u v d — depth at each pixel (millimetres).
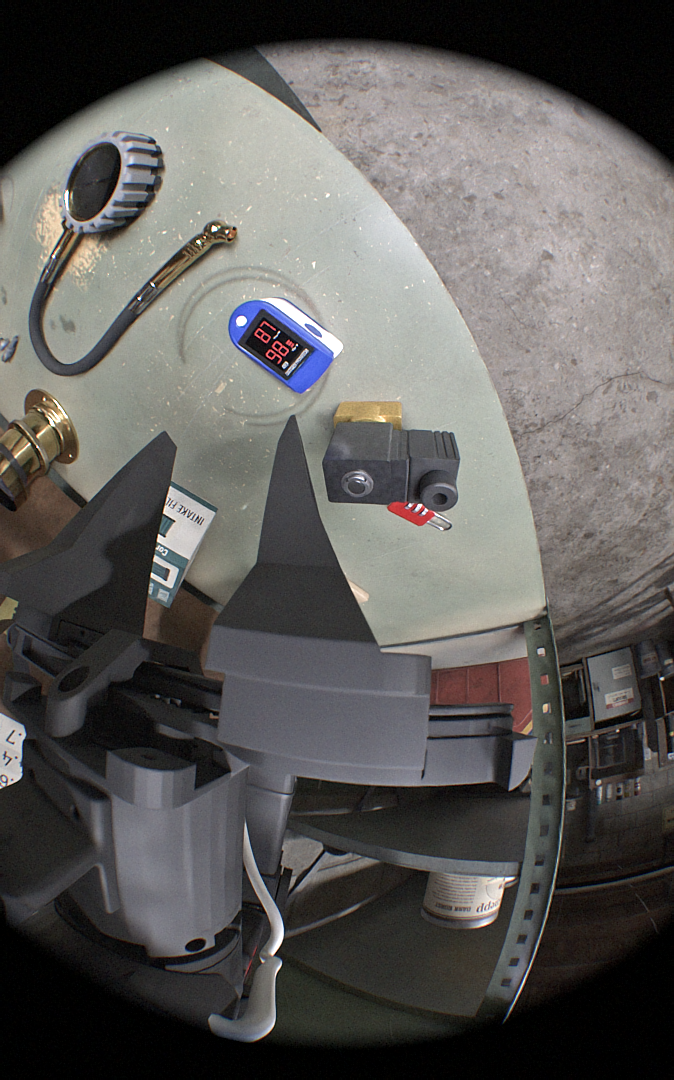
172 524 239
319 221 93
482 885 198
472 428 175
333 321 139
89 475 270
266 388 178
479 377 148
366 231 95
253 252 108
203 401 190
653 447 748
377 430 144
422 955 175
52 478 278
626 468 869
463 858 230
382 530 265
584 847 1308
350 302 129
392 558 293
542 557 1386
